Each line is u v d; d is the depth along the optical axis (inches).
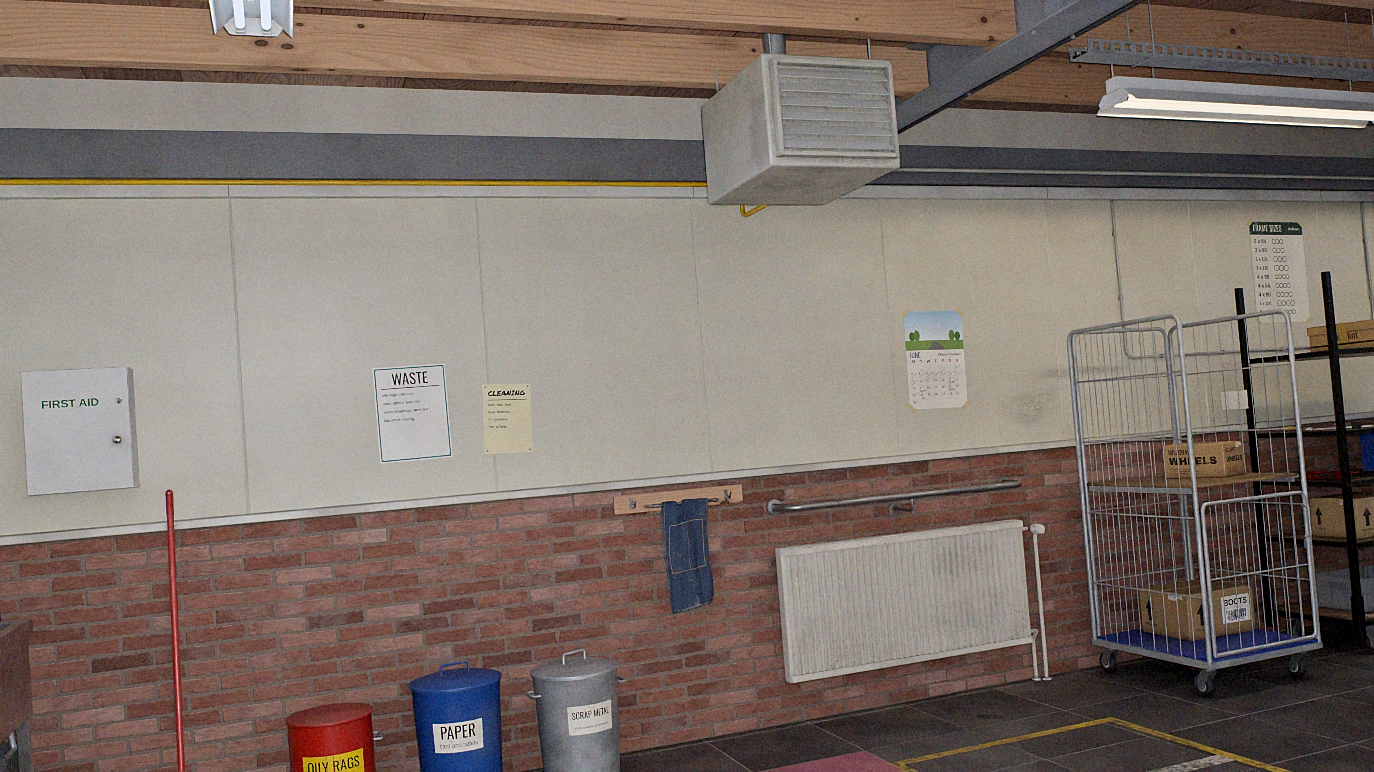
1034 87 189.55
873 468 201.09
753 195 164.21
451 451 180.79
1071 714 183.60
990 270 219.60
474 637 174.62
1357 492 222.14
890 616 195.84
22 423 159.71
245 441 170.14
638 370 192.88
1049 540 213.53
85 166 161.65
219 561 162.46
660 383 194.13
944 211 216.72
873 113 152.34
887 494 194.37
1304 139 252.39
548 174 186.00
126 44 140.44
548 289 188.21
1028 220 223.57
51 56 137.34
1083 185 225.73
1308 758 151.53
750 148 152.23
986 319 218.55
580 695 163.26
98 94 166.09
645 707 183.54
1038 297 223.24
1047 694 197.73
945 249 216.25
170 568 157.37
